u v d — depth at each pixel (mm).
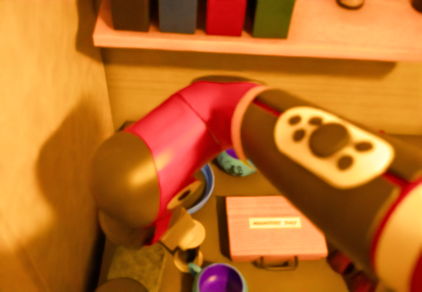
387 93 1116
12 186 554
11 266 608
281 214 1011
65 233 798
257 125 415
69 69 774
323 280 970
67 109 773
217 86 485
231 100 463
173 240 684
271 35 715
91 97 944
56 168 728
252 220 999
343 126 347
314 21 753
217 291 941
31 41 593
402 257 282
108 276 905
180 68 1075
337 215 325
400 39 733
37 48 617
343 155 332
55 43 692
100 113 1040
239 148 448
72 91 799
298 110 393
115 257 929
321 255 965
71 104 797
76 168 851
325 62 1047
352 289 942
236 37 721
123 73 1093
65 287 815
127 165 467
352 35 735
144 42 717
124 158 469
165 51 1037
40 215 662
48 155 685
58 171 739
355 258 323
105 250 993
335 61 1044
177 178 493
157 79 1104
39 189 652
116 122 1230
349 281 958
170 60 1057
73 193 839
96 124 1004
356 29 745
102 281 951
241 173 1092
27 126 594
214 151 507
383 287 966
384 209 295
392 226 290
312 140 351
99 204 492
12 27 531
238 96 458
